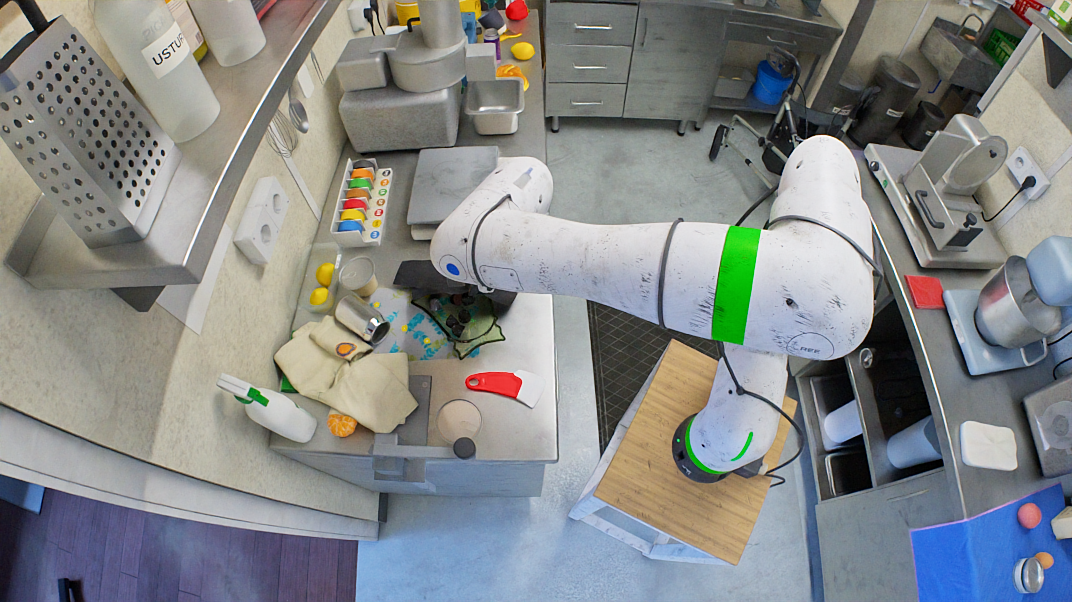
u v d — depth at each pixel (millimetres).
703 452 781
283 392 907
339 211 1073
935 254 973
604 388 1803
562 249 519
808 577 1379
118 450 460
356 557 1492
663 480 887
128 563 1396
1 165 285
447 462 860
